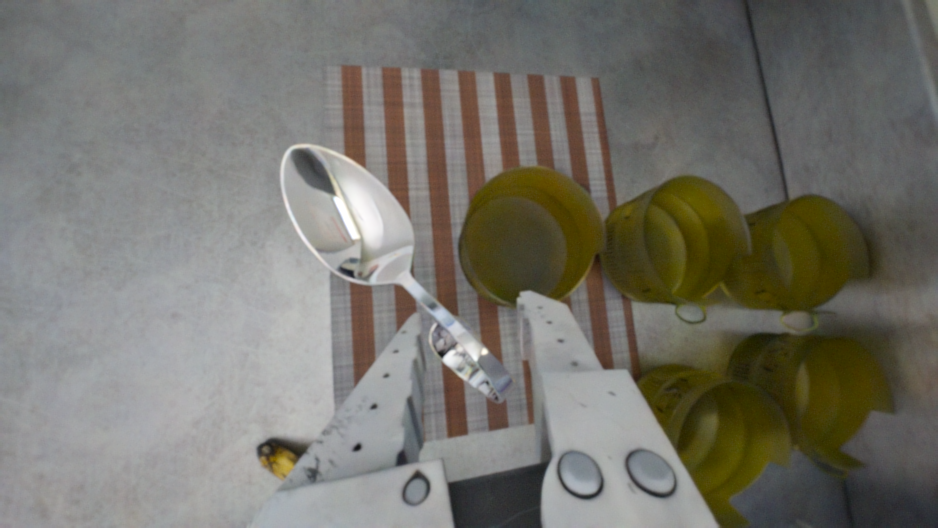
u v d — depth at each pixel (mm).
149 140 207
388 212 123
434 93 246
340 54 238
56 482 176
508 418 225
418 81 245
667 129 285
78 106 202
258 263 210
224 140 216
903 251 228
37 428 177
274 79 227
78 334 187
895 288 233
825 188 271
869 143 242
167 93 213
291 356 206
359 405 68
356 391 72
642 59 290
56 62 203
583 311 245
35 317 184
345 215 120
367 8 247
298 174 108
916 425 227
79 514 176
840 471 273
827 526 263
